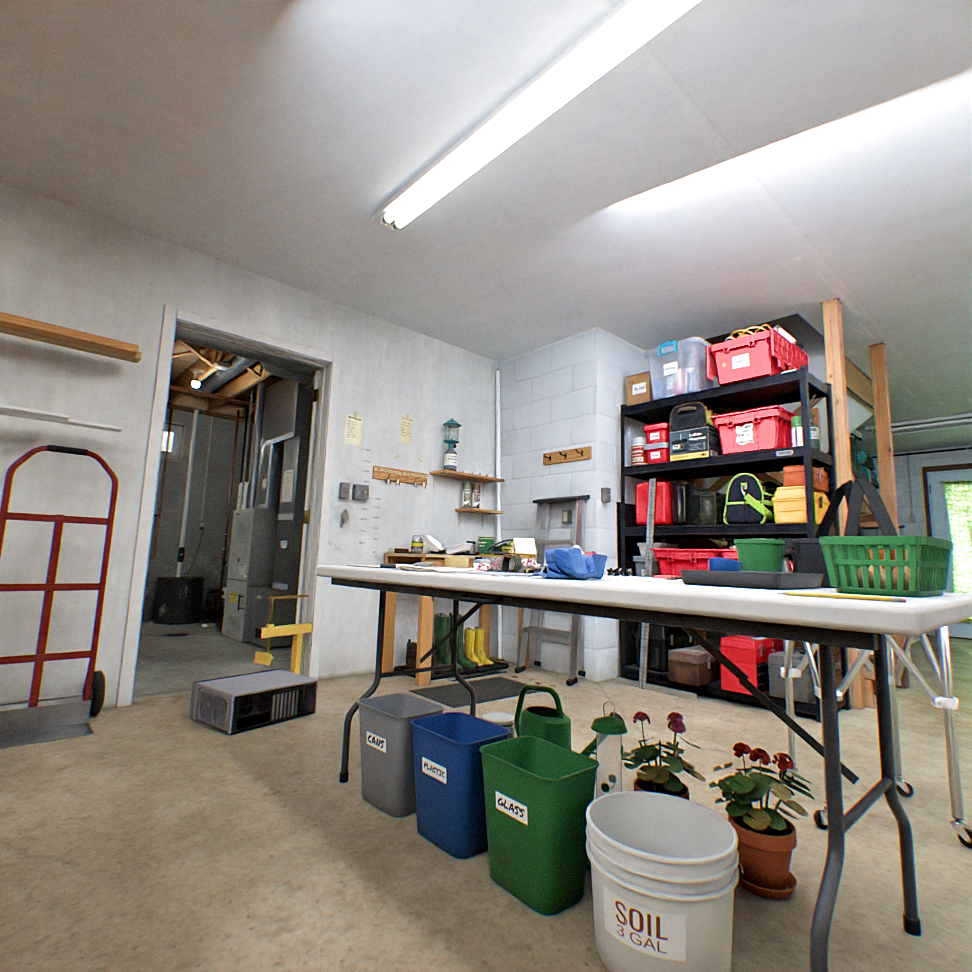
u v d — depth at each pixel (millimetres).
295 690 2609
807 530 2962
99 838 1478
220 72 1944
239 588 4866
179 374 5861
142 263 2934
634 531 3761
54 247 2680
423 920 1187
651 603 1021
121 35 1815
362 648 3622
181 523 6204
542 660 3959
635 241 2885
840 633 827
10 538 2482
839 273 3133
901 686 3715
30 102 2103
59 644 2569
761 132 2135
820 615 815
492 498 4533
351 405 3715
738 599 906
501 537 4425
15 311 2560
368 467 3765
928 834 1650
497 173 2409
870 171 2325
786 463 3494
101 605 2502
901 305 3487
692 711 2951
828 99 1975
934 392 5150
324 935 1131
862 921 1231
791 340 3407
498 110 2047
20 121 2199
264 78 1963
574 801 1262
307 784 1865
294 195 2601
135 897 1234
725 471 3794
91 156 2384
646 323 3867
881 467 3990
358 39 1803
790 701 2025
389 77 1942
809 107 2012
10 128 2238
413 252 3057
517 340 4240
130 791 1768
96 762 1996
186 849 1438
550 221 2738
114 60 1910
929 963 1106
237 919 1171
